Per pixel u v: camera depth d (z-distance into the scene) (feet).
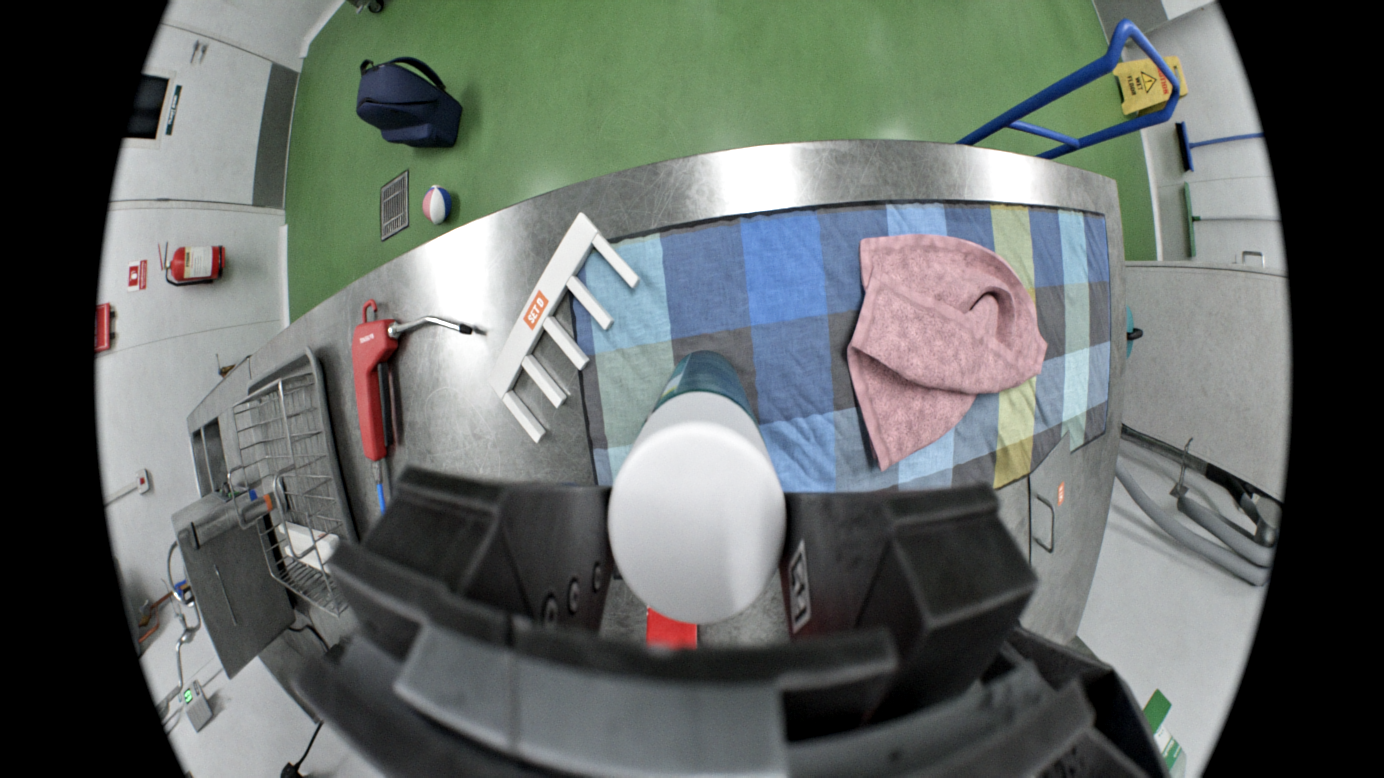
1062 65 2.977
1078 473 0.937
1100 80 2.841
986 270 0.856
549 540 0.219
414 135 3.086
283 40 2.661
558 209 0.929
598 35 3.479
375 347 0.927
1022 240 0.858
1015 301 0.849
